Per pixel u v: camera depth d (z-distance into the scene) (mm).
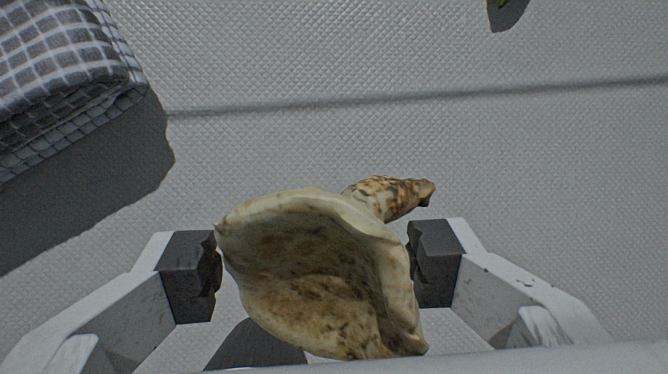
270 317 106
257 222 76
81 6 202
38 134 218
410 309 72
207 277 90
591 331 63
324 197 70
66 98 207
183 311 86
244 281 100
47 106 199
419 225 93
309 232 81
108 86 213
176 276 80
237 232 80
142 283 75
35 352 60
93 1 231
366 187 107
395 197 107
